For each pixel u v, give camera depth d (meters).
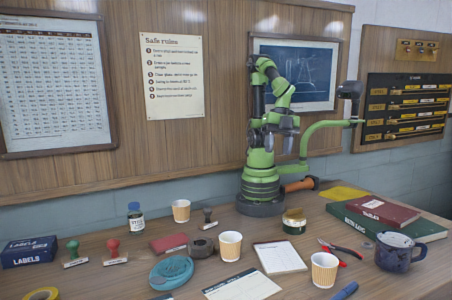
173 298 0.684
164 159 1.029
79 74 0.849
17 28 0.761
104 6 0.840
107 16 0.850
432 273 0.771
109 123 0.909
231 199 1.227
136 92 0.935
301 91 1.228
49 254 0.812
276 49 1.127
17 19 0.757
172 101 0.992
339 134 1.394
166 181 1.077
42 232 0.927
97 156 0.926
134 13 0.879
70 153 0.889
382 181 1.673
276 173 1.104
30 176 0.856
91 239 0.930
